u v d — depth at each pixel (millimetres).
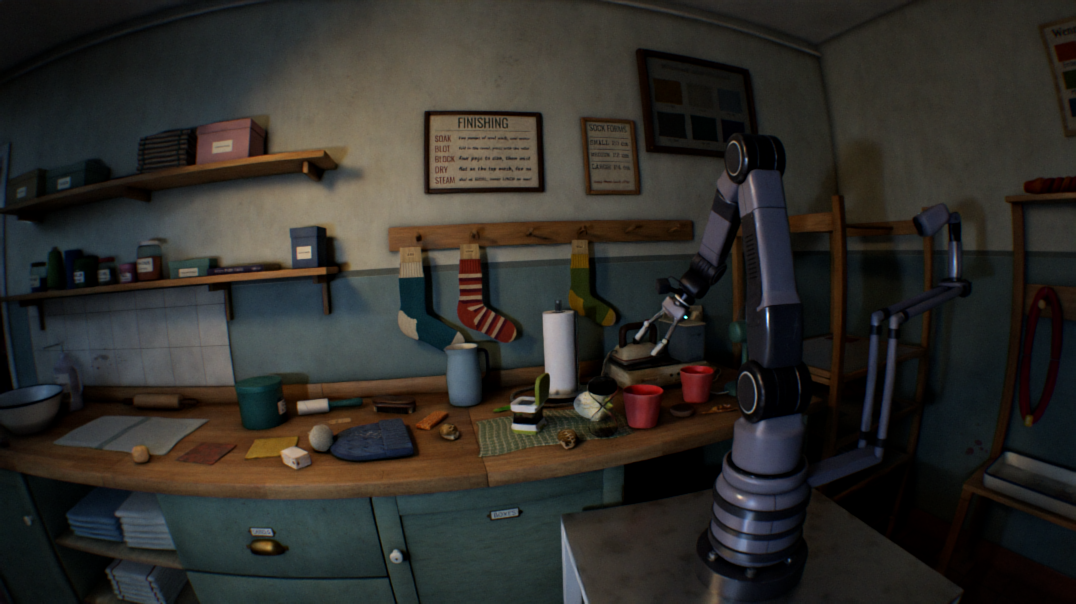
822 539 651
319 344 1417
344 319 1435
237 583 771
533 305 1597
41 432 763
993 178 1095
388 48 1406
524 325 1593
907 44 1355
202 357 1293
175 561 756
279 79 1313
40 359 1057
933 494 1359
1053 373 781
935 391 1428
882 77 1549
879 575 503
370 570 858
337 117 1382
